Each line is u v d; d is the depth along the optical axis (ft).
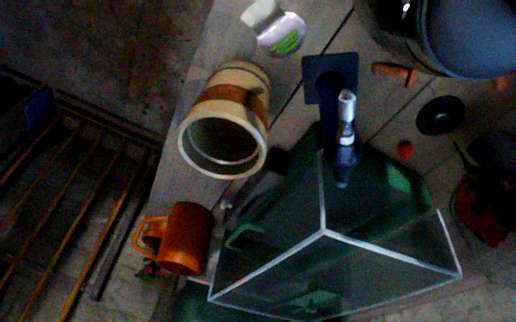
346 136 0.705
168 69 4.300
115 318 3.873
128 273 4.442
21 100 4.234
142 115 5.101
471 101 1.065
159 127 5.276
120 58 4.231
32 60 4.413
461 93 1.048
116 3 3.555
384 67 0.985
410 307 1.572
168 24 3.739
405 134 1.255
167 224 1.853
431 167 1.388
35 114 4.600
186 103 1.300
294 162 1.289
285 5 0.920
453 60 0.489
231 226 1.730
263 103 0.987
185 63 4.188
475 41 0.434
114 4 3.567
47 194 4.569
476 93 1.034
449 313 1.347
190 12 3.581
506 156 1.010
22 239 3.889
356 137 0.783
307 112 1.249
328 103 0.925
